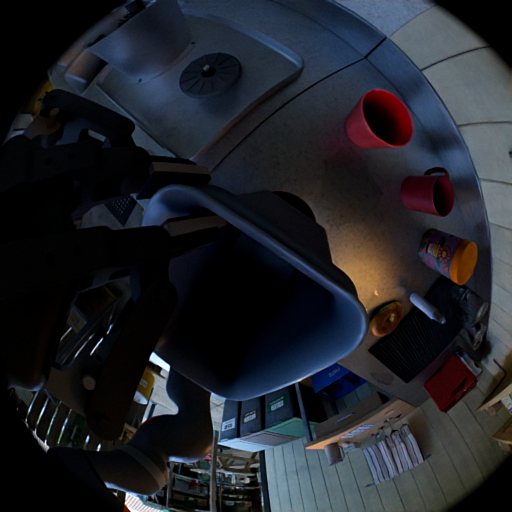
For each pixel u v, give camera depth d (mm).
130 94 198
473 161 229
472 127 166
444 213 276
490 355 534
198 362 191
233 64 191
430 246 355
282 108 270
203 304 246
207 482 2440
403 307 454
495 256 318
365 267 394
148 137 254
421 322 480
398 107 207
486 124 125
